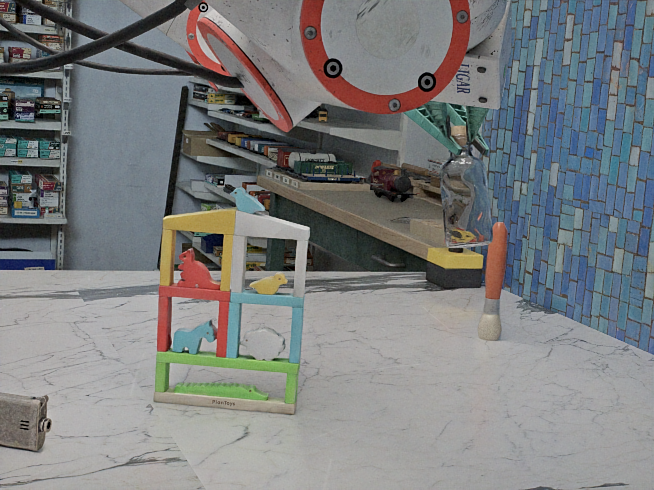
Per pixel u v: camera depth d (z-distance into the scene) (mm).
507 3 758
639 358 1443
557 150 1690
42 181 5068
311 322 1510
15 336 1330
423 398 1200
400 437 1068
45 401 957
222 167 5786
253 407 1113
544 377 1319
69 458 953
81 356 1266
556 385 1288
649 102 1481
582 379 1322
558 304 1682
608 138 1567
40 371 1197
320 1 494
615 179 1550
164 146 5666
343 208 2831
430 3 508
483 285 1861
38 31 5103
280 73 566
